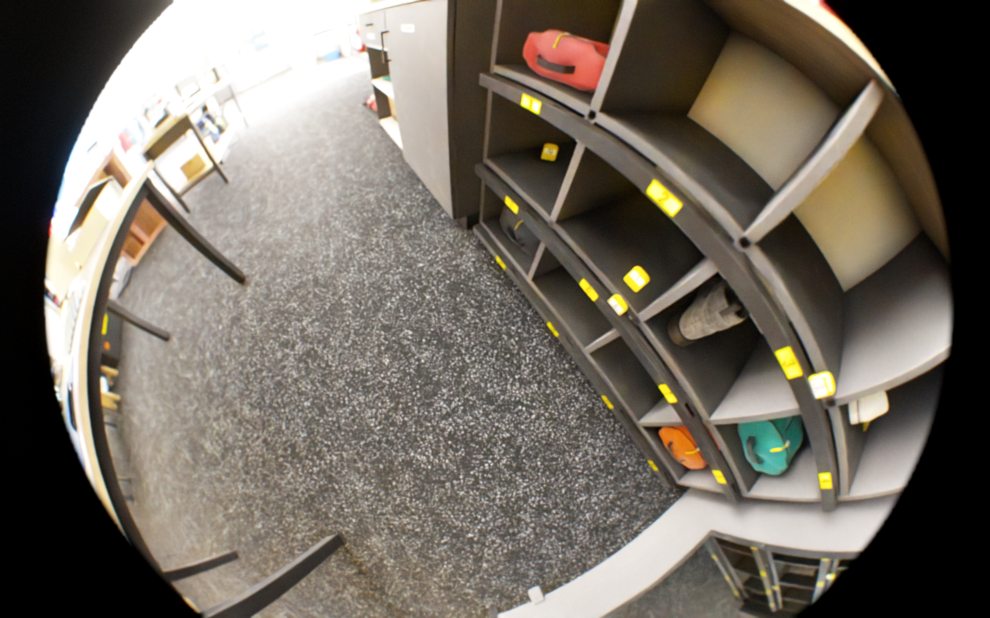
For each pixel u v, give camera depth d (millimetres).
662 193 289
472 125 608
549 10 300
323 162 1231
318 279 897
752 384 369
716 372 444
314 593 310
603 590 343
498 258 900
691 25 166
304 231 994
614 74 251
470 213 953
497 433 728
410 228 1035
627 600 255
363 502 574
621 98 302
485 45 395
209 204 1060
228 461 512
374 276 924
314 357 766
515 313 909
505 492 643
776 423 286
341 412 700
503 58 397
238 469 511
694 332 410
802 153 225
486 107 572
